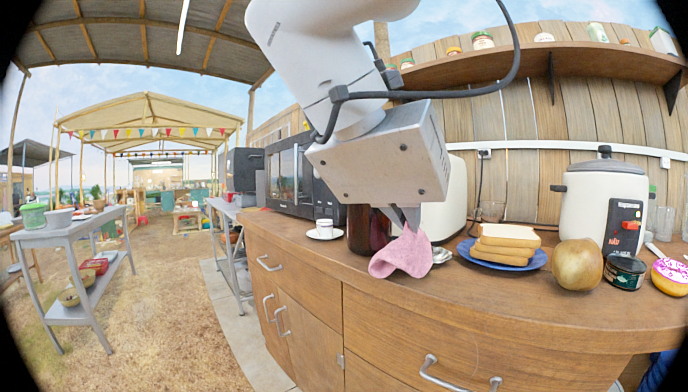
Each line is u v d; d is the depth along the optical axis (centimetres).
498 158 62.6
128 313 86.1
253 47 171.0
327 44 11.6
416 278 27.1
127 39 90.9
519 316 14.5
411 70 63.0
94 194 524.6
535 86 47.3
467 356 20.6
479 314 17.7
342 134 17.4
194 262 214.9
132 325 76.9
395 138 15.2
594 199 18.6
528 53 35.7
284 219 71.9
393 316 30.1
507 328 15.1
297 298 53.5
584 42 19.1
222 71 224.3
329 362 45.6
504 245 24.8
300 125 153.8
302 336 54.9
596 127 32.3
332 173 22.1
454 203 42.1
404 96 12.4
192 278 173.8
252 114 265.7
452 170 40.8
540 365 12.6
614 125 25.9
